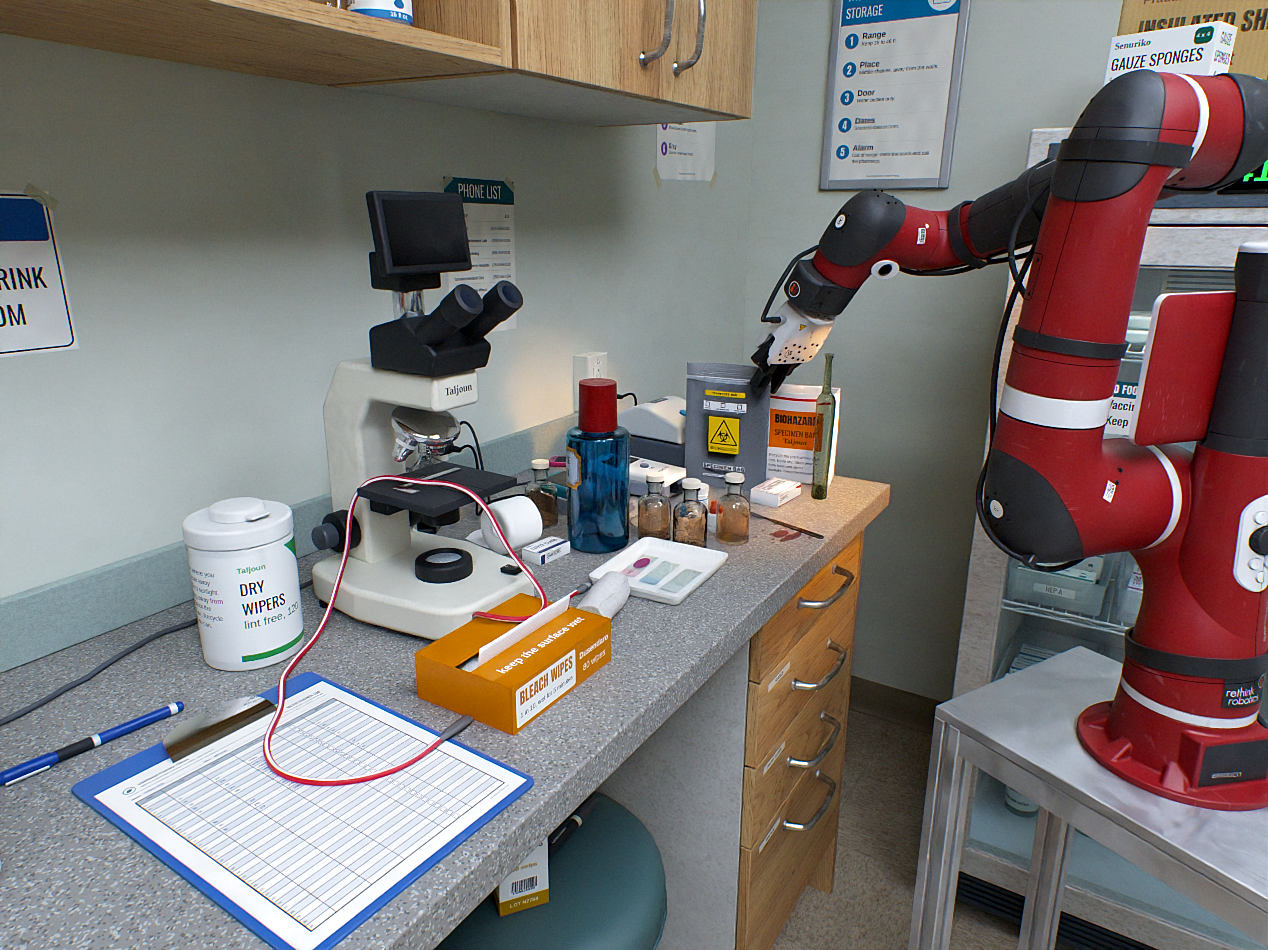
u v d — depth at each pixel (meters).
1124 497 0.959
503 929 1.006
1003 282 2.016
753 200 2.284
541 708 0.838
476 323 0.937
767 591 1.113
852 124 2.094
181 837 0.674
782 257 2.280
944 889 1.227
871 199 1.187
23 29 0.818
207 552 0.875
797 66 2.142
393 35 0.830
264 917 0.599
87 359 0.949
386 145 1.243
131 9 0.717
